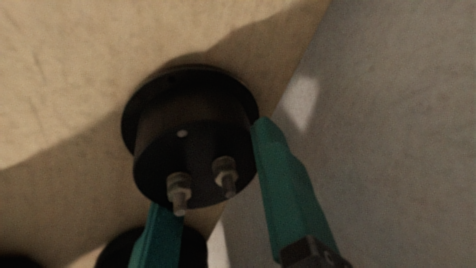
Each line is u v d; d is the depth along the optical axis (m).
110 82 0.148
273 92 0.179
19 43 0.127
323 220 0.093
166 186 0.142
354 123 0.150
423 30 0.122
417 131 0.117
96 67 0.141
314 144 0.178
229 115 0.134
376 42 0.145
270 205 0.092
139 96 0.147
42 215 0.193
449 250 0.103
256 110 0.173
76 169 0.177
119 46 0.138
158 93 0.148
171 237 0.145
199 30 0.143
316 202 0.101
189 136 0.126
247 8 0.142
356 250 0.135
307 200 0.093
